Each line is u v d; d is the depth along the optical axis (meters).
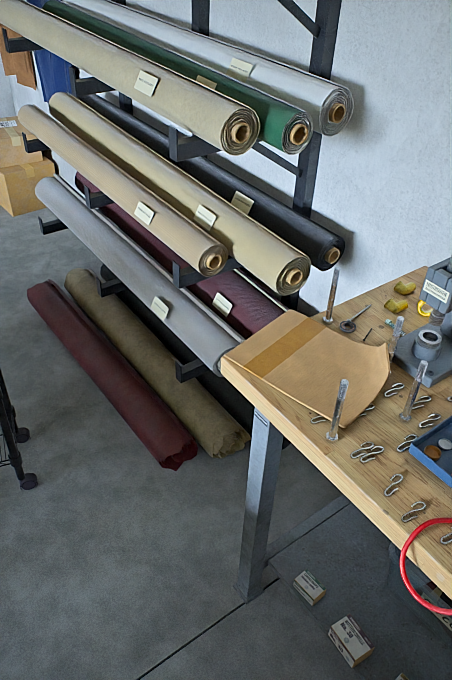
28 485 1.898
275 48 1.590
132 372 2.194
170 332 2.405
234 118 1.218
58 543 1.768
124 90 1.504
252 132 1.277
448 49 1.187
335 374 1.081
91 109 2.262
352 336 1.178
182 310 1.834
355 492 0.900
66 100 2.272
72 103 2.244
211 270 1.540
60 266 2.963
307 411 1.010
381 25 1.294
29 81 3.162
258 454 1.255
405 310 1.256
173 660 1.522
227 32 1.729
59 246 3.115
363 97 1.405
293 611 1.636
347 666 1.529
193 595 1.660
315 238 1.542
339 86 1.363
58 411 2.189
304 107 1.360
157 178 1.794
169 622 1.598
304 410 1.012
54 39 1.749
